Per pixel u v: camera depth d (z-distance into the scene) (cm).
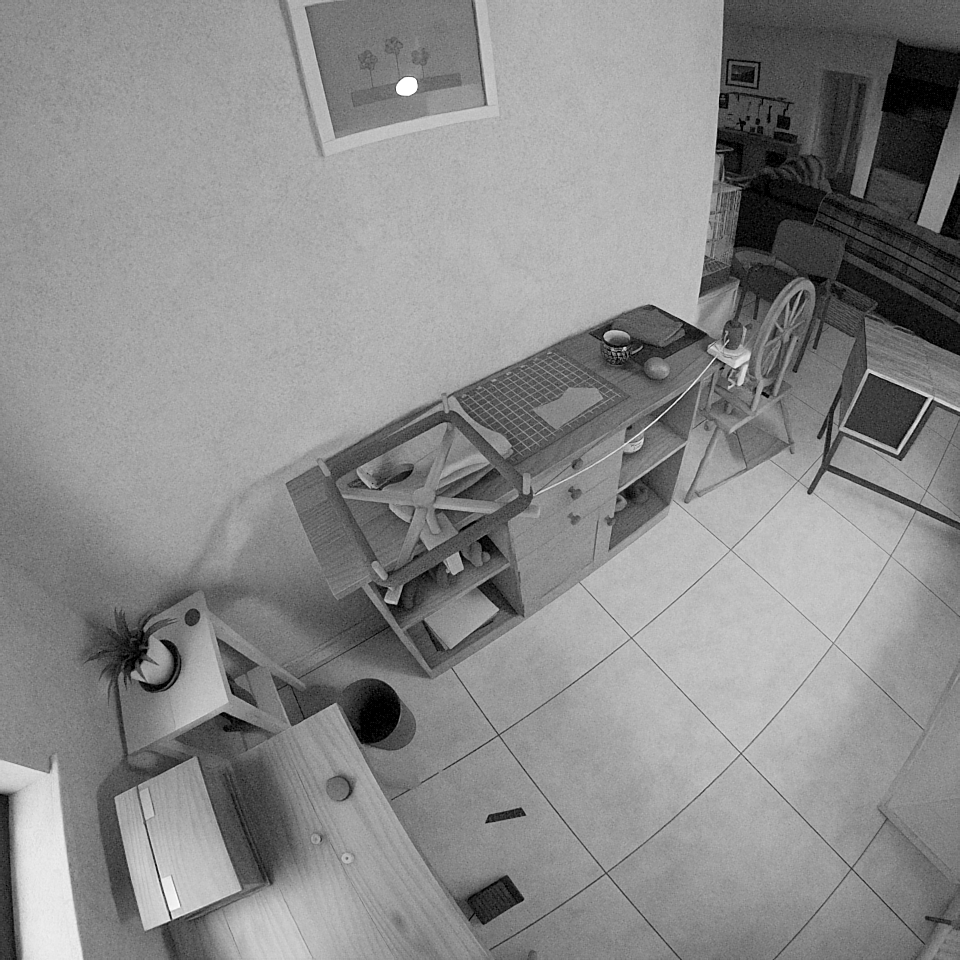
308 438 109.3
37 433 65.2
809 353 266.9
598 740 136.9
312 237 81.2
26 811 47.4
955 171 339.9
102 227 55.5
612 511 150.9
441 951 51.2
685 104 107.0
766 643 149.9
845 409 158.5
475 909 97.2
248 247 74.7
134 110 47.6
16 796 49.0
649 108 102.3
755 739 127.0
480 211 98.6
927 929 67.7
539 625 169.1
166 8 40.2
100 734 74.3
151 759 86.7
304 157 70.1
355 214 83.3
